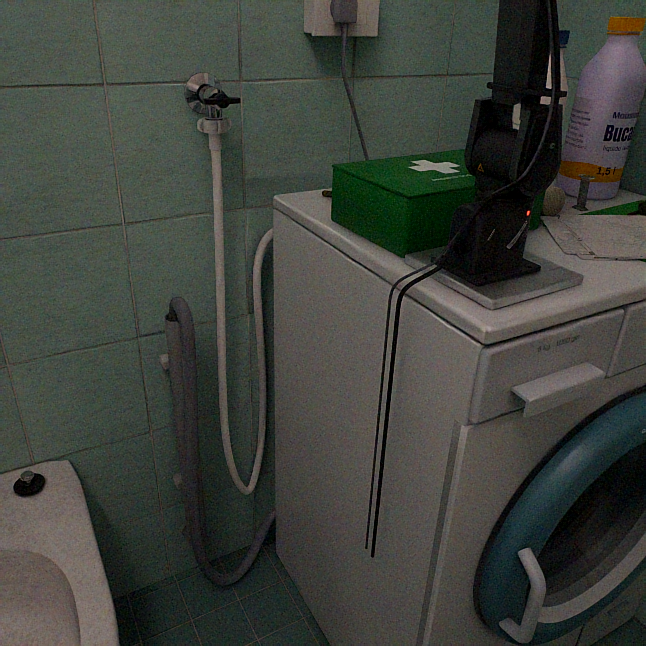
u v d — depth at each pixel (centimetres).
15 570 88.6
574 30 110.2
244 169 98.4
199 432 117.5
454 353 63.4
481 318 60.0
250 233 103.9
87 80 81.5
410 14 100.8
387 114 107.0
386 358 75.8
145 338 102.8
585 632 112.6
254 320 112.3
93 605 79.1
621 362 73.3
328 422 95.5
